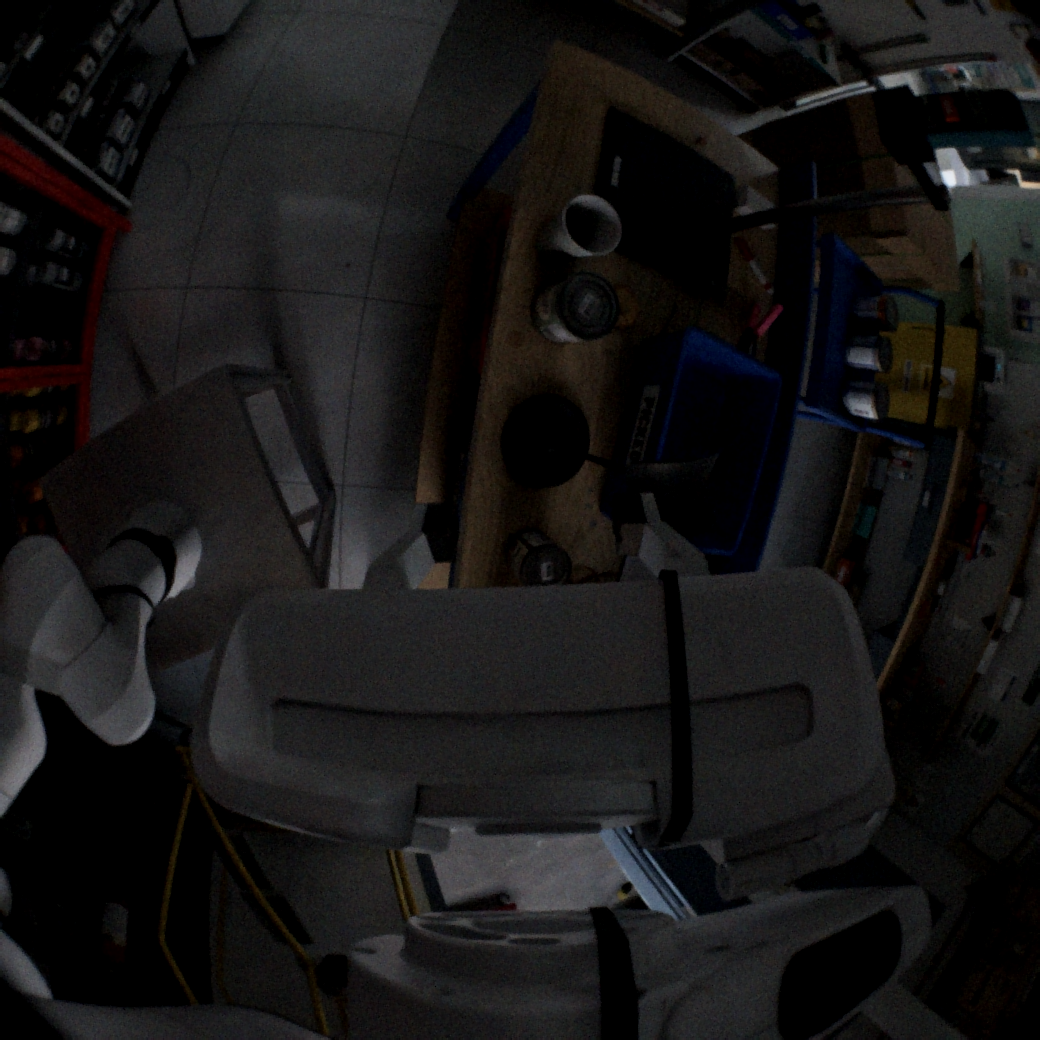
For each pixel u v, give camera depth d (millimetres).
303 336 1138
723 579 120
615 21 1047
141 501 527
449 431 1192
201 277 939
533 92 536
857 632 102
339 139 952
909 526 2152
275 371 945
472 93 1038
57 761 899
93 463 474
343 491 1330
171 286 902
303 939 904
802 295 643
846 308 899
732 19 793
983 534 1480
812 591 113
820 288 849
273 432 1187
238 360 1076
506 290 529
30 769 155
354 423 1283
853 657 96
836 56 909
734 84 1235
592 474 662
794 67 1066
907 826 1647
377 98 935
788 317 679
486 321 975
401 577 136
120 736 279
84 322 696
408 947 57
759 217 522
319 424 1240
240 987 639
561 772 88
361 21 759
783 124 1153
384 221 1115
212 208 872
